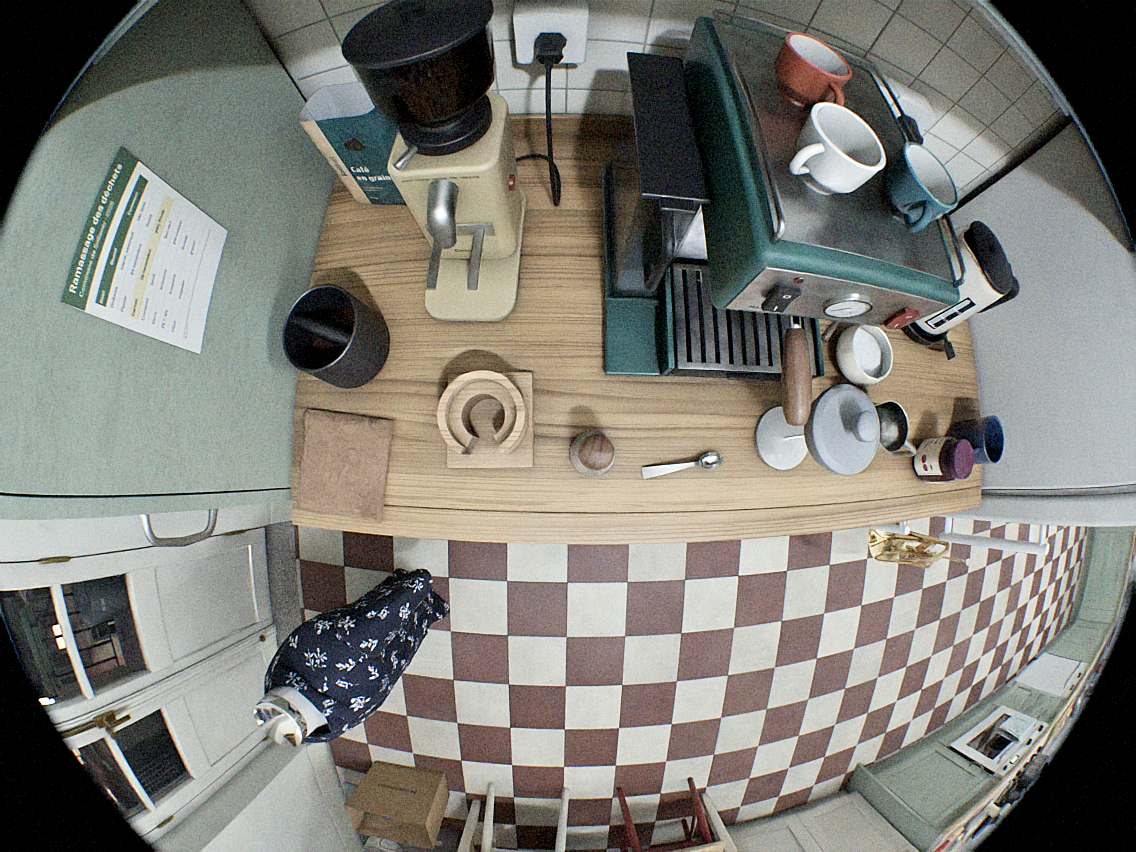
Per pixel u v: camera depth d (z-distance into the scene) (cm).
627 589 141.7
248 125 34.8
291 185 48.3
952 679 134.8
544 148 61.0
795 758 132.9
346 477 55.1
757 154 26.0
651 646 139.4
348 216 59.7
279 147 42.8
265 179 41.9
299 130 46.2
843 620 140.1
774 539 143.5
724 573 142.3
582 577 141.9
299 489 54.6
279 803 84.7
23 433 11.1
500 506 55.5
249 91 32.1
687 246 48.8
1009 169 38.4
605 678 138.1
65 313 15.5
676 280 52.5
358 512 54.4
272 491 50.7
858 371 51.7
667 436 56.6
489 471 56.0
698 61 30.8
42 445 13.6
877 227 25.7
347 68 41.9
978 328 57.7
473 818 117.7
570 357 57.5
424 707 135.8
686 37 39.3
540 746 134.6
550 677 138.0
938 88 31.3
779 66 24.1
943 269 25.5
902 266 25.4
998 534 143.0
